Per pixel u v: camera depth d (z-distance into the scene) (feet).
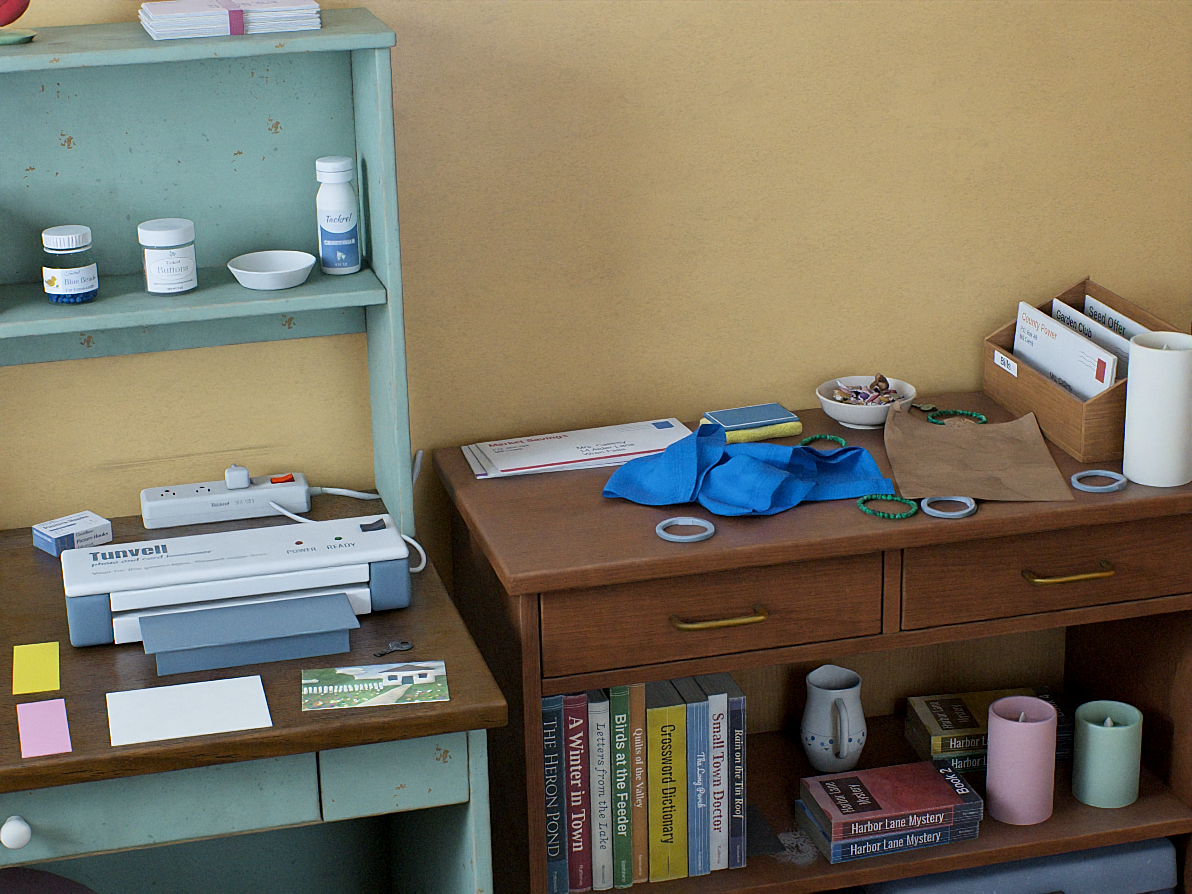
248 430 8.515
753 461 7.940
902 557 7.853
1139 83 9.000
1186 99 9.073
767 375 8.982
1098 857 8.564
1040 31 8.825
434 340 8.591
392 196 7.704
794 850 8.345
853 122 8.746
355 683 6.970
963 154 8.903
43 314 7.612
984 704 9.087
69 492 8.415
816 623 7.833
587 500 8.048
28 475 8.356
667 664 7.744
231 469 8.317
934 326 9.101
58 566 7.931
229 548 7.443
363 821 8.910
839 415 8.660
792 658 7.859
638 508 7.962
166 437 8.444
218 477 8.542
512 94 8.374
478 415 8.728
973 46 8.774
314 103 8.075
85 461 8.394
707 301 8.822
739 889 8.097
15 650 7.257
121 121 7.924
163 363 8.355
